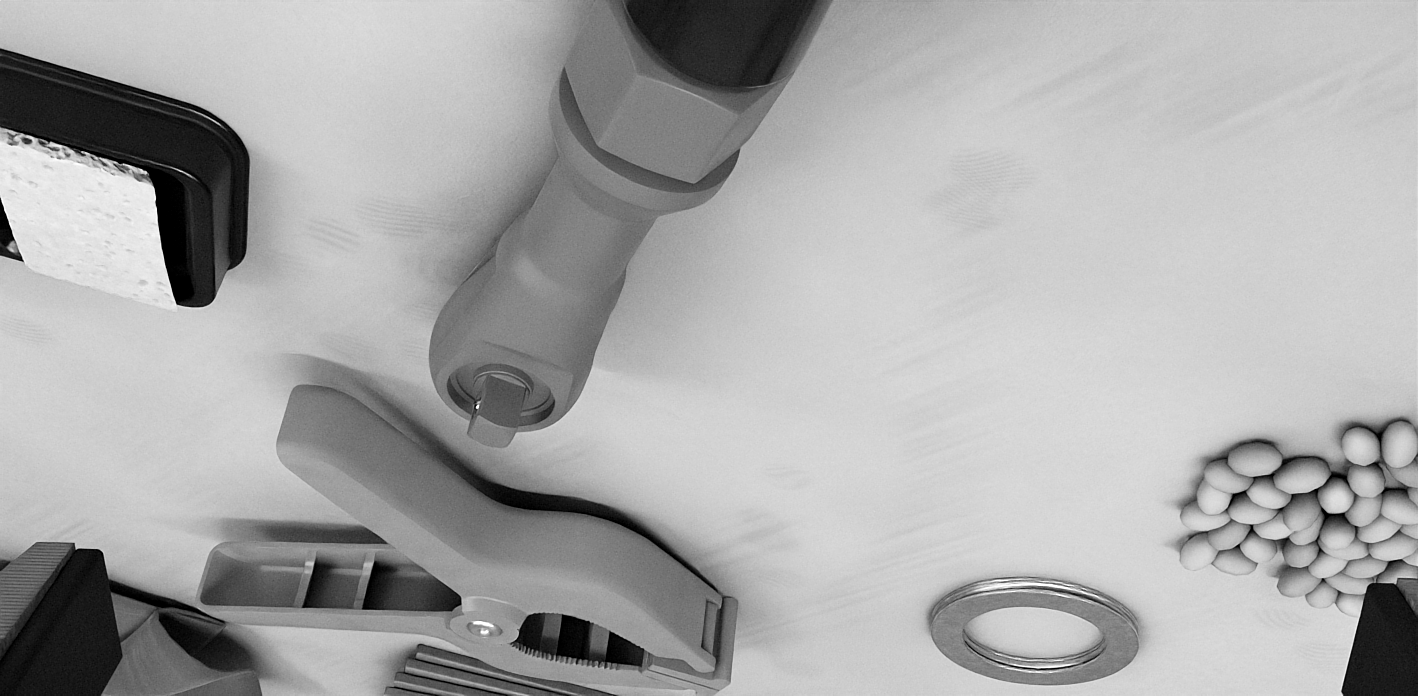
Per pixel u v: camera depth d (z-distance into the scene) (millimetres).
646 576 472
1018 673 514
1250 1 288
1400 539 412
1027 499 437
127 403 475
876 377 402
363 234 388
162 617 590
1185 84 307
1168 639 490
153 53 347
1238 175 324
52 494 533
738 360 406
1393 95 300
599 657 510
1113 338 374
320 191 377
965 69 313
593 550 463
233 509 521
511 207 370
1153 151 322
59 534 559
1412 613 99
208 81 352
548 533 465
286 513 517
